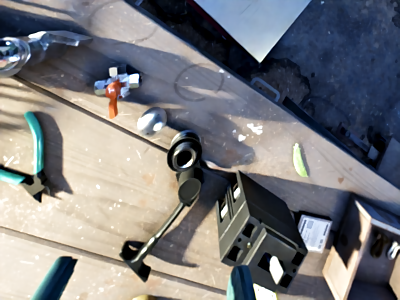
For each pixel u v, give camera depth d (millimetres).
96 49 254
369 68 1614
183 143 269
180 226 285
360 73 1575
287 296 345
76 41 214
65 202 239
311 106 1390
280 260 250
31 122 224
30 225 227
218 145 308
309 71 1393
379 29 1672
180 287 282
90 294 245
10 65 175
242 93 325
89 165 248
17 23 227
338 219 391
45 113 234
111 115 224
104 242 252
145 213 269
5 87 222
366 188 422
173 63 288
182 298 283
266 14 465
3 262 217
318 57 1426
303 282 358
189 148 262
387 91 1686
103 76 256
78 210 243
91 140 250
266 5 466
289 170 354
